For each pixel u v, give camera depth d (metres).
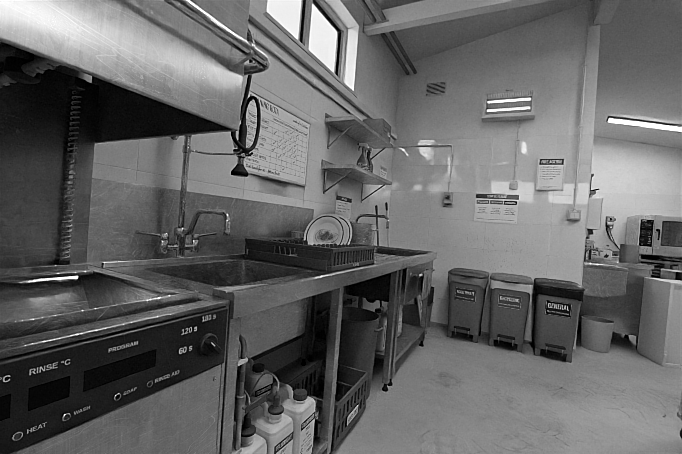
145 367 0.614
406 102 3.980
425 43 3.604
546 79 3.312
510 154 3.447
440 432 1.728
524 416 1.938
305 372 1.770
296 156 2.244
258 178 1.947
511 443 1.671
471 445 1.636
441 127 3.784
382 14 2.878
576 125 3.185
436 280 3.764
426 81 3.875
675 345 2.903
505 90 3.368
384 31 3.033
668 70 3.905
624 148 6.512
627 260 3.575
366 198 3.397
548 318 2.911
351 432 1.674
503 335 3.039
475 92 3.623
